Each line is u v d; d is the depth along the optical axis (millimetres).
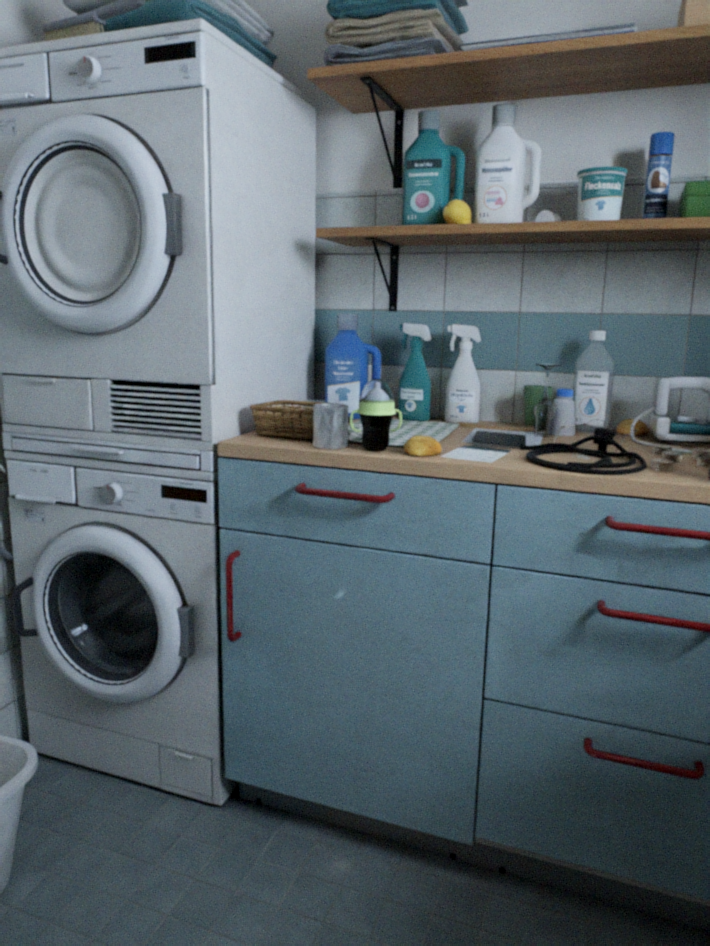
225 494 1525
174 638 1607
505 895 1481
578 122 1691
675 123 1621
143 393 1566
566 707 1344
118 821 1674
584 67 1497
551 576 1307
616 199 1568
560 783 1377
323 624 1500
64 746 1862
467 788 1452
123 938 1361
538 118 1720
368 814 1550
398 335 1940
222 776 1701
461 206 1634
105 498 1622
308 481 1448
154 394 1554
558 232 1540
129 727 1764
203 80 1372
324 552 1466
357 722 1516
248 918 1412
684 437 1569
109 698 1706
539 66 1496
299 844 1613
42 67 1488
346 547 1446
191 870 1531
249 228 1587
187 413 1588
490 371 1870
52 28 1531
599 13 1633
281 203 1721
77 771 1854
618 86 1613
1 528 1805
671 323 1697
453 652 1405
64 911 1420
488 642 1375
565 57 1442
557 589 1307
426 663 1431
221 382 1534
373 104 1656
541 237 1638
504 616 1354
